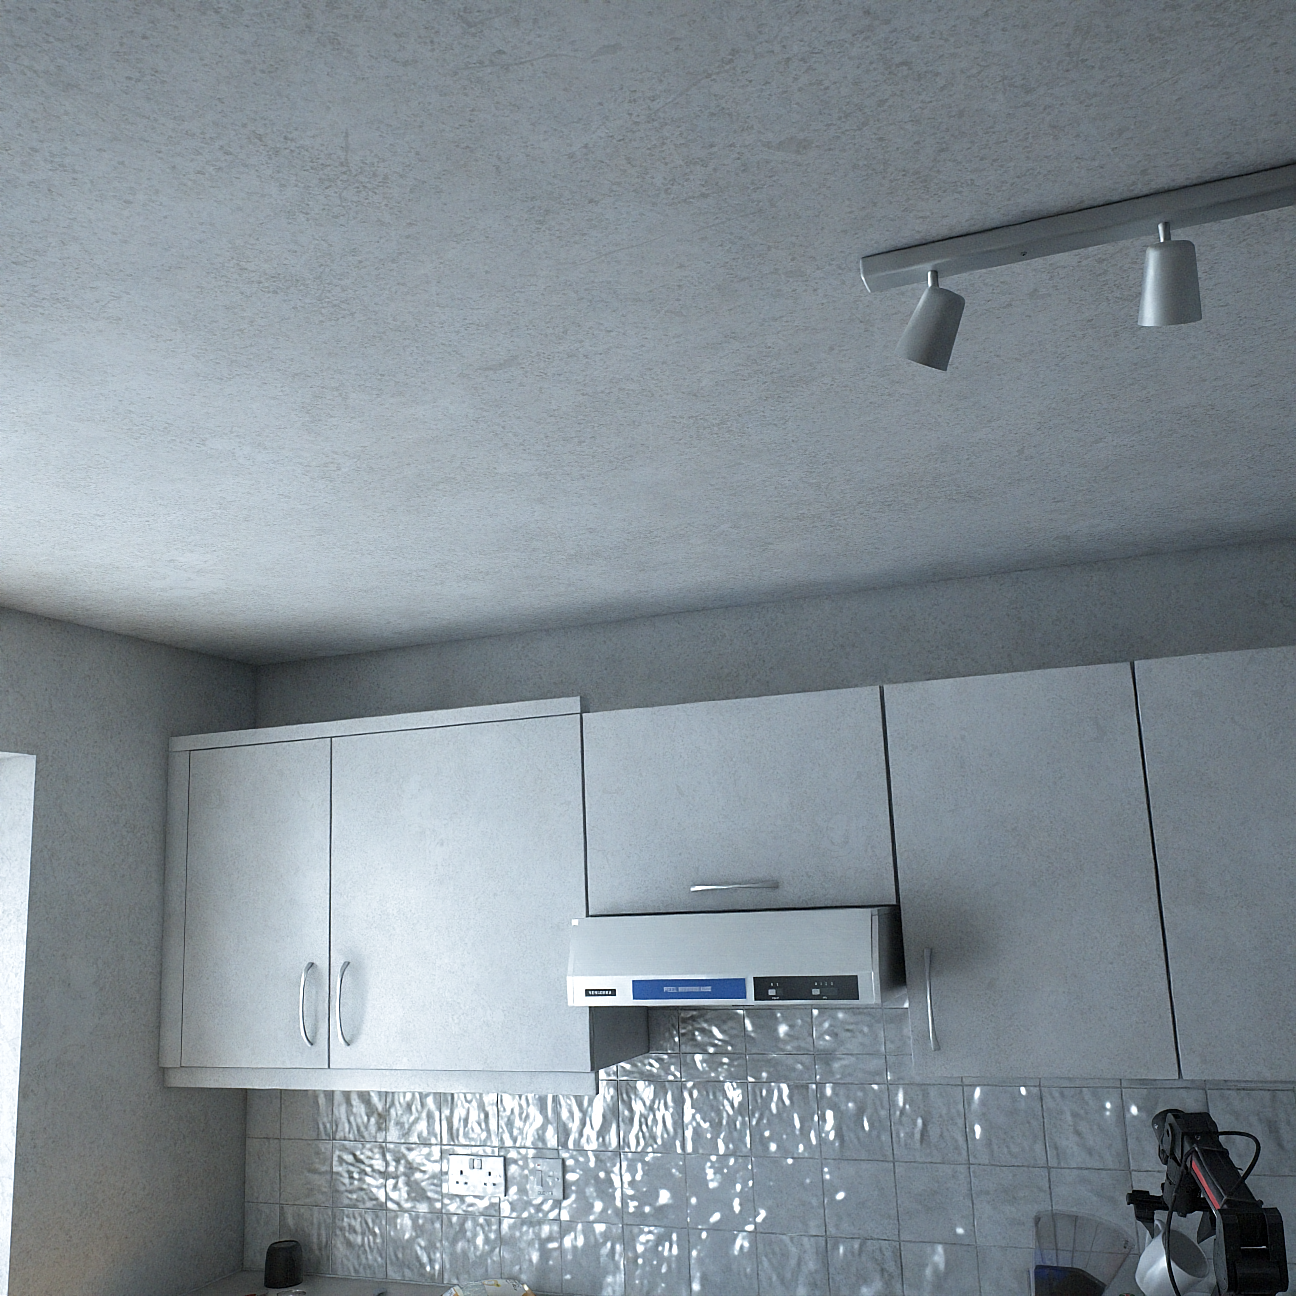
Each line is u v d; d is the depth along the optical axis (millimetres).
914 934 2329
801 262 1317
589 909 2571
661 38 962
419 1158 2957
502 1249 2846
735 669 2880
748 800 2487
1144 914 2193
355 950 2755
